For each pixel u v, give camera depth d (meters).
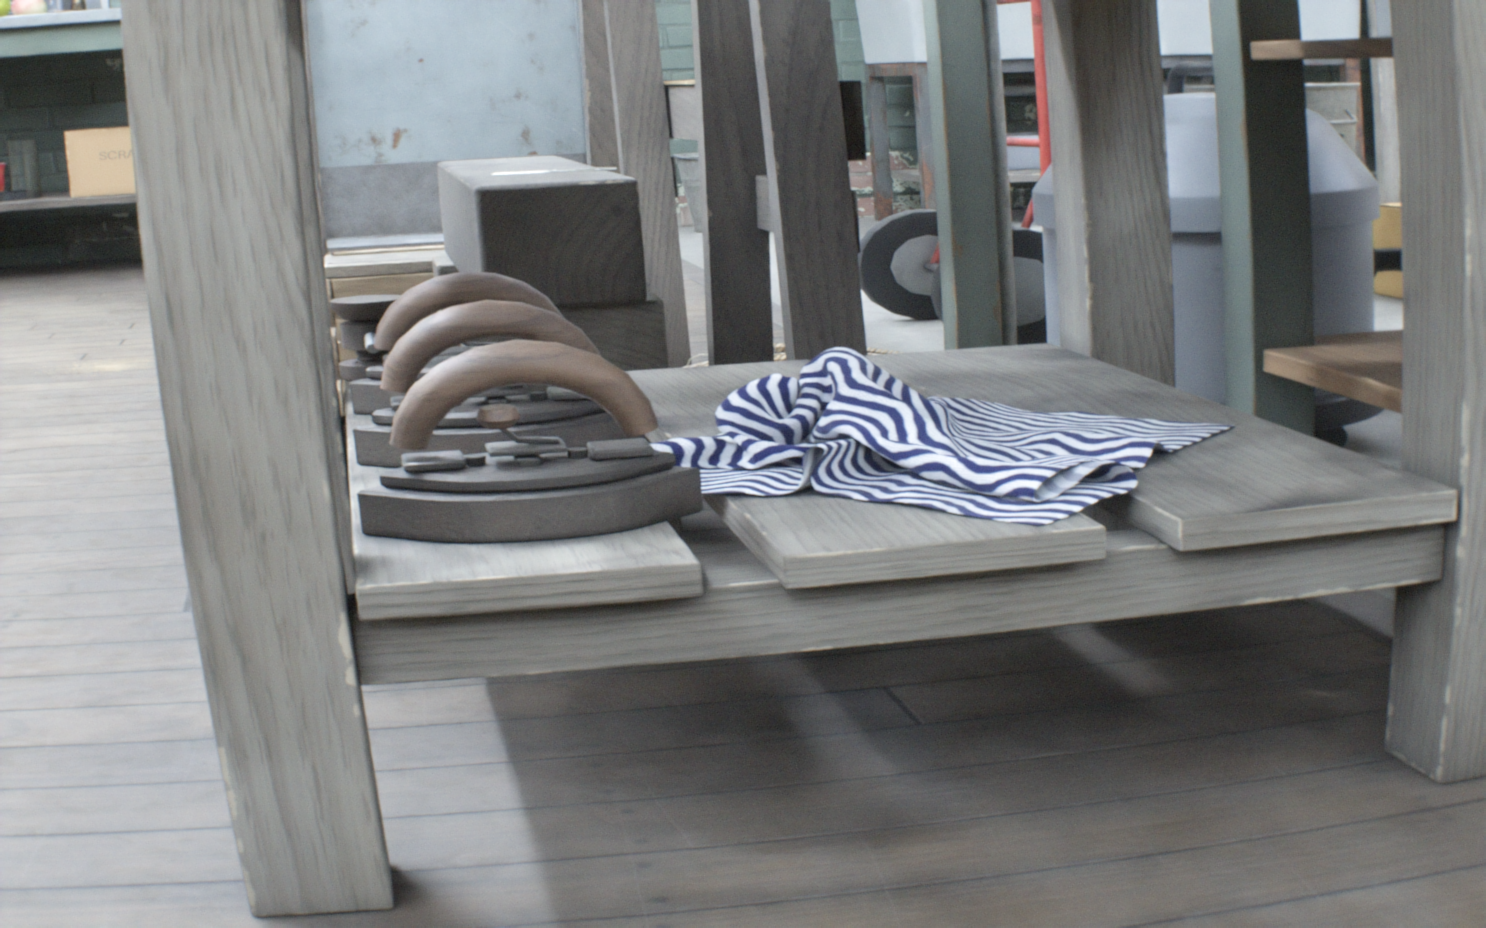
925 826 1.045
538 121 5.528
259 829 0.937
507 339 1.689
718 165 2.091
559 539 1.001
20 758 1.202
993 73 2.597
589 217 1.662
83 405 2.697
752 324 2.152
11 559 1.770
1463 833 0.962
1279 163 1.694
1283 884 0.923
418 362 1.208
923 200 4.916
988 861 0.988
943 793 1.096
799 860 1.006
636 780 1.145
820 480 1.087
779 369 1.547
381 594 0.921
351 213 5.491
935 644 1.400
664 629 0.966
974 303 2.603
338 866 0.946
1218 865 0.956
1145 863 0.968
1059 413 1.284
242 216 0.888
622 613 0.961
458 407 1.217
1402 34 1.017
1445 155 0.991
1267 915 0.887
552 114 5.530
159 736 1.248
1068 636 1.399
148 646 1.468
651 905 0.954
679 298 2.705
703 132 2.077
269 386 0.903
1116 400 1.333
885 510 1.035
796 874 0.987
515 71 5.495
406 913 0.951
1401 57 1.022
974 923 0.909
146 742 1.235
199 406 0.899
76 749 1.221
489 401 1.214
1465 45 0.964
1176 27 4.900
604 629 0.961
